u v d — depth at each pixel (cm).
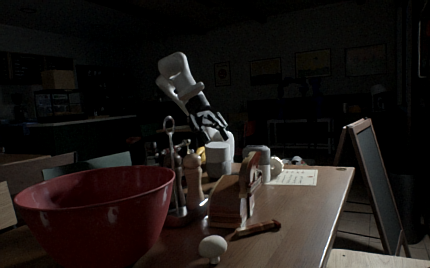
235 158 533.7
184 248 59.6
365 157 148.1
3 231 150.9
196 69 789.8
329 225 65.1
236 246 58.9
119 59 863.9
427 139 211.6
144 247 52.2
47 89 428.6
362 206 265.8
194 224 71.2
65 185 64.0
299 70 664.0
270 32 682.4
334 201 79.4
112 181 69.5
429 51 203.5
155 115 635.9
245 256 54.8
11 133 551.5
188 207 79.8
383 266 97.3
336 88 633.3
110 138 528.0
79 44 746.5
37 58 645.4
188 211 79.0
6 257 60.7
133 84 901.7
